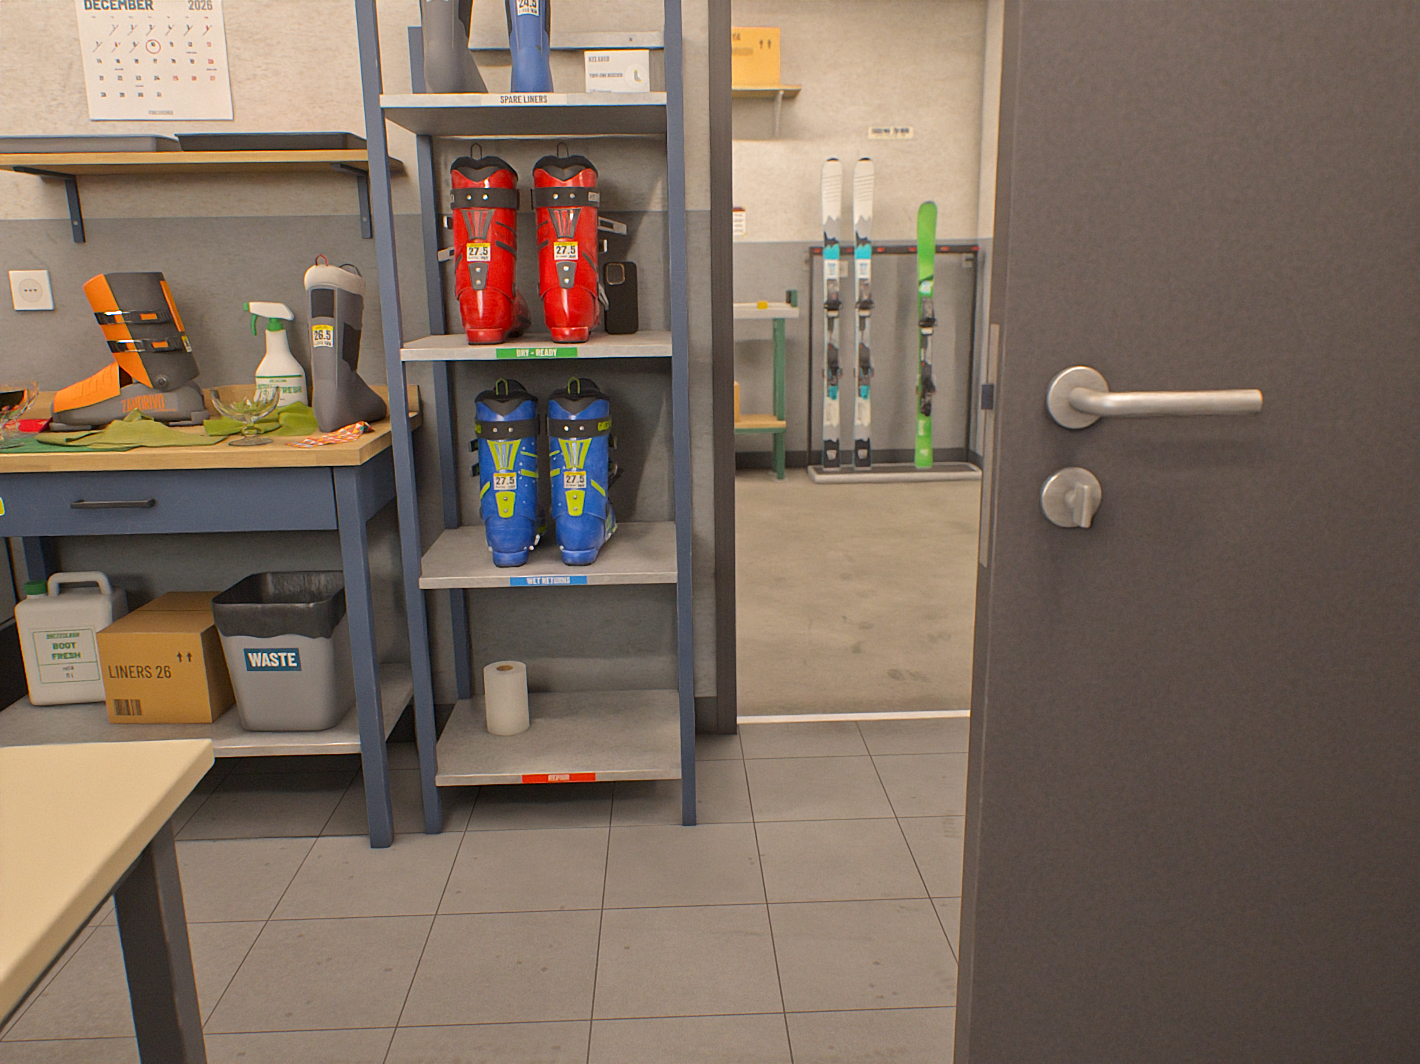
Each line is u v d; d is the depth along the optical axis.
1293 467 0.941
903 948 1.853
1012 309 0.895
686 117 2.361
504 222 2.073
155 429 2.068
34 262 2.383
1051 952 1.046
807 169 5.831
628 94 1.919
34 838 0.782
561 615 2.624
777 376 5.720
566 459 2.163
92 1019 1.706
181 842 2.233
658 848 2.183
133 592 2.571
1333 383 0.925
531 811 2.339
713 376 2.488
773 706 2.876
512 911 1.976
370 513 2.140
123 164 2.133
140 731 2.233
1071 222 0.881
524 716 2.428
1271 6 0.849
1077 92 0.856
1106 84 0.856
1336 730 1.005
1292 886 1.043
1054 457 0.927
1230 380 0.919
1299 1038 1.086
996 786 1.000
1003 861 1.019
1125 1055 1.079
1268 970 1.064
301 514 2.030
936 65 5.729
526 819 2.305
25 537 2.452
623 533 2.449
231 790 2.454
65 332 2.422
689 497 2.098
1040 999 1.058
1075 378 0.904
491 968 1.816
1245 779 1.012
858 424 5.888
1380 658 0.990
